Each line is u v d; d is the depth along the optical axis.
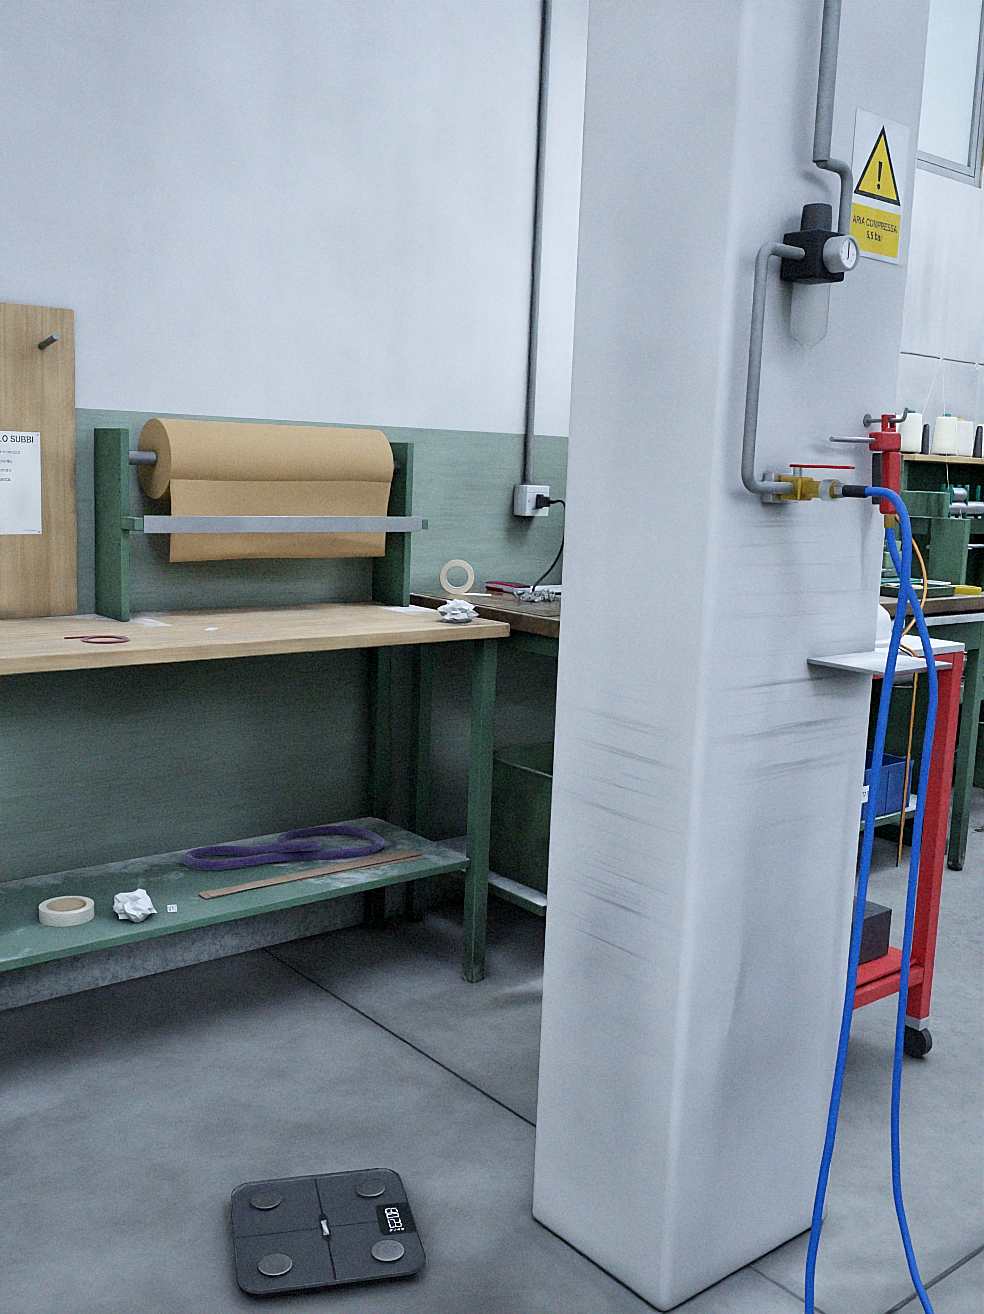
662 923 1.758
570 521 1.849
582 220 1.788
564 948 1.923
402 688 3.281
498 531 3.413
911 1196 2.143
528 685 3.564
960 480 4.805
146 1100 2.362
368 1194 2.041
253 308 2.859
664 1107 1.779
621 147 1.720
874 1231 2.040
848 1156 2.262
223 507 2.686
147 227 2.676
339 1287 1.842
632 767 1.783
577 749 1.870
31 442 2.570
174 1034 2.634
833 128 1.674
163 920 2.465
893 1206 2.112
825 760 1.869
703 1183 1.824
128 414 2.708
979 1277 1.932
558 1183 1.972
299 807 3.130
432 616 2.903
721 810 1.728
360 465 2.872
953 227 4.580
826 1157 1.634
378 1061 2.550
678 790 1.717
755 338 1.575
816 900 1.906
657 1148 1.795
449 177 3.149
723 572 1.660
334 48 2.896
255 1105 2.359
